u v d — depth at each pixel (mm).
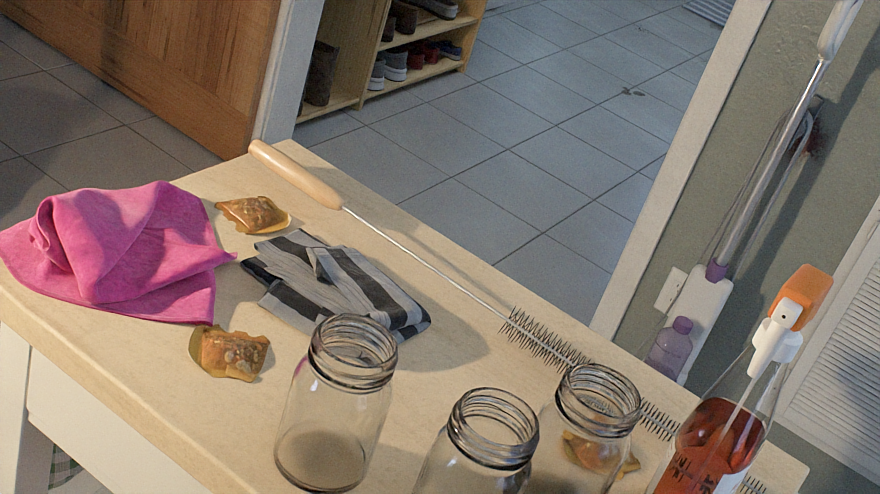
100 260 974
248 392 937
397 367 1022
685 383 2437
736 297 2302
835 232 2141
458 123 3582
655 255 2377
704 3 5511
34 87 3006
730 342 2343
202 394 919
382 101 3555
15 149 2734
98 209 1026
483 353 1078
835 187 2113
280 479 866
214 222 1131
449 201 3143
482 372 1053
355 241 1177
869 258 2106
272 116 2892
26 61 3110
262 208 1162
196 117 2956
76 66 3169
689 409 1100
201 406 908
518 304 1167
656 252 2373
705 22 5282
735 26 2108
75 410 982
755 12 2078
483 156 3438
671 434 1042
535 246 3073
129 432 946
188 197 1140
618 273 2426
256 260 1087
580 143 3727
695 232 2307
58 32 3161
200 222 1120
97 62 3108
